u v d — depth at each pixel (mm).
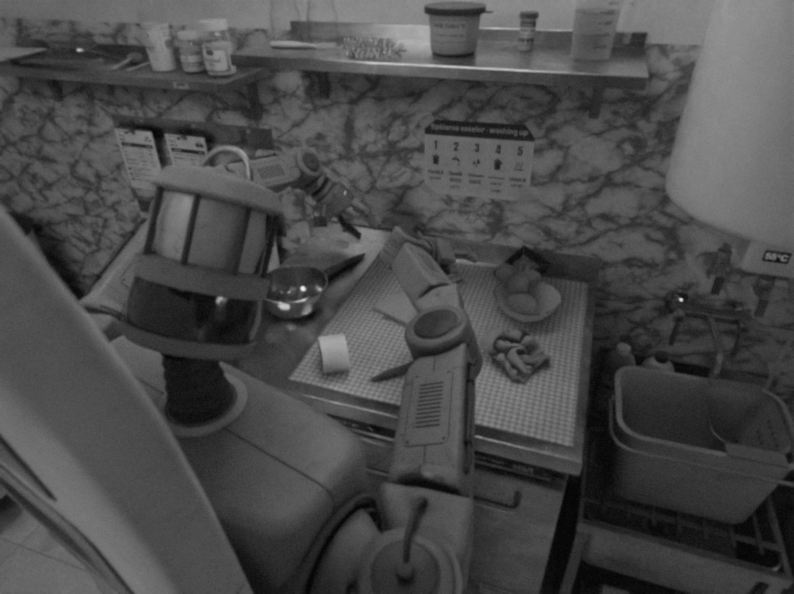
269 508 509
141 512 294
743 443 1403
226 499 518
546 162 1438
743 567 1304
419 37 1358
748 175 916
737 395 1397
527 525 1248
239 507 511
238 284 534
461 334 763
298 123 1613
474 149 1480
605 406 1694
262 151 1706
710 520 1633
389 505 570
